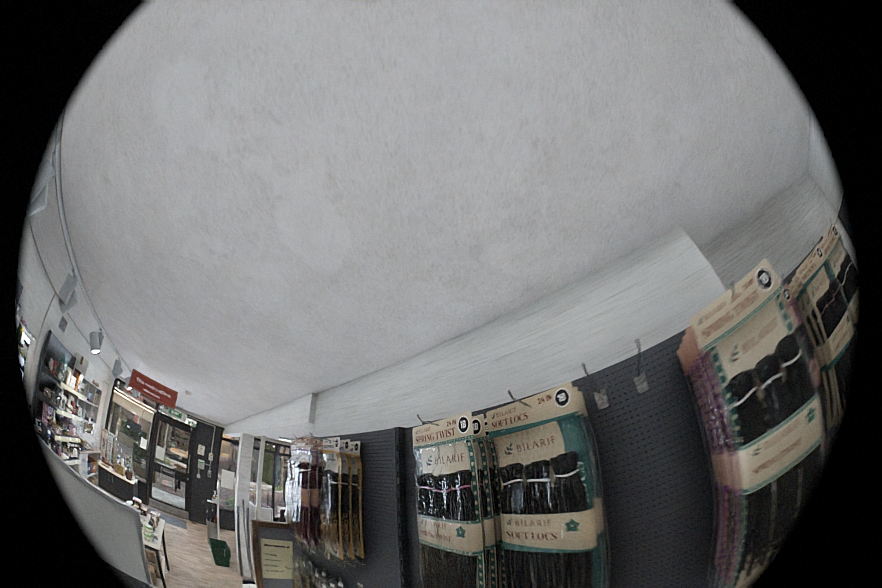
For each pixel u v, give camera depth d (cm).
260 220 51.7
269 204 48.8
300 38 22.6
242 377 137.5
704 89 21.0
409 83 33.0
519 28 24.1
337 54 26.8
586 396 53.9
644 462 36.9
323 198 50.0
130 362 142.3
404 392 105.3
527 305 85.4
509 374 78.5
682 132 32.9
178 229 47.2
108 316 74.1
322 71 28.8
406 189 50.5
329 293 75.6
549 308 79.2
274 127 35.1
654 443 37.4
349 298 78.2
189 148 31.7
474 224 58.8
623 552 27.6
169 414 291.8
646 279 59.7
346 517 73.2
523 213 56.4
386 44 26.7
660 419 38.9
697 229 56.2
